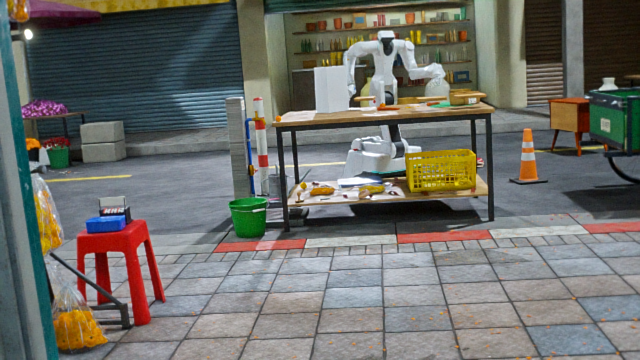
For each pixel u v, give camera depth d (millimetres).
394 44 5645
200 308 3435
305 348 2866
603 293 3223
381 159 5563
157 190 6883
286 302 3429
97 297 3556
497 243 4176
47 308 2085
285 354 2822
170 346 2986
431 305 3251
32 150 9077
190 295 3649
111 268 4256
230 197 6238
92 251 3242
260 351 2869
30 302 1984
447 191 4827
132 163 9060
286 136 9630
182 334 3118
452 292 3396
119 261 4399
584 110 6941
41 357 2026
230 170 7829
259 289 3656
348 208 5429
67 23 10956
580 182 5751
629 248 3874
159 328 3208
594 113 5238
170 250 4564
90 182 7719
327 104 5148
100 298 3595
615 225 4357
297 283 3709
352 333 2985
